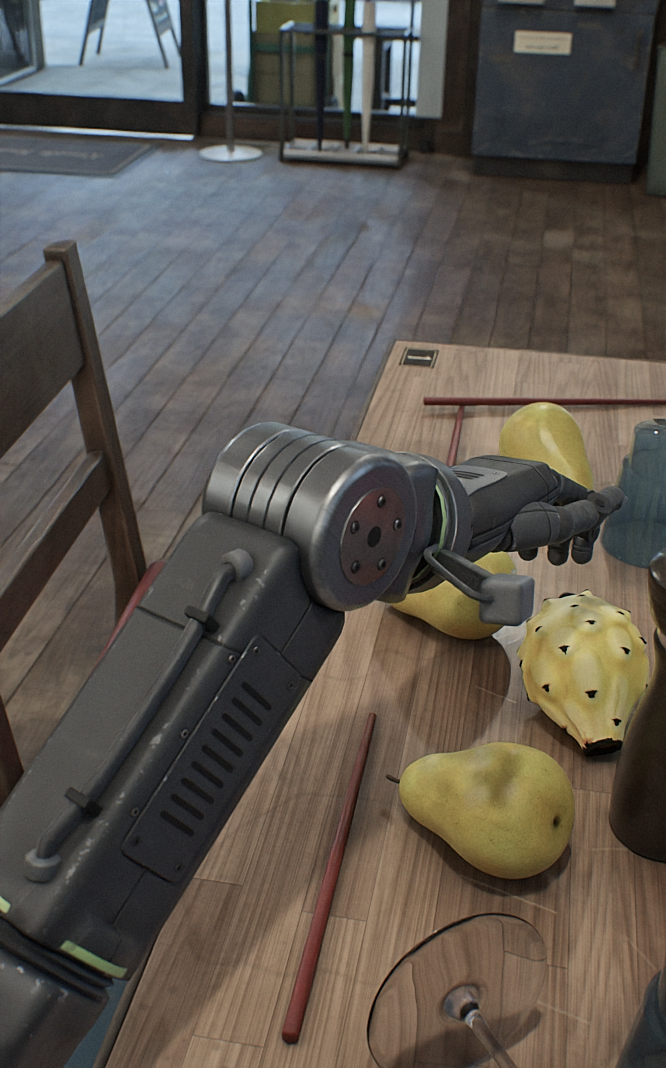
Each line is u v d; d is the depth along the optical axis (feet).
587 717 2.256
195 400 9.367
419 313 11.166
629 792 2.053
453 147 16.740
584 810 2.181
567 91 14.977
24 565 3.597
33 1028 1.347
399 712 2.413
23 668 6.348
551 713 2.305
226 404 9.314
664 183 14.854
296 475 1.594
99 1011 1.539
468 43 16.093
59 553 3.848
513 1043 1.757
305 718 2.391
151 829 1.478
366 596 1.658
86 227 13.347
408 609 2.643
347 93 16.026
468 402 3.666
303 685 1.647
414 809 2.078
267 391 9.545
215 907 1.967
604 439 3.527
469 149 16.715
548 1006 1.814
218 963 1.870
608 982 1.854
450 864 2.060
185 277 11.928
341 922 1.946
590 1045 1.757
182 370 9.880
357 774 2.226
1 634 3.439
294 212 14.038
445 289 11.770
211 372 9.856
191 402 9.333
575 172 15.526
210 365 9.984
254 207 14.190
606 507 2.080
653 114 14.599
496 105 15.203
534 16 14.643
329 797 2.197
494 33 14.813
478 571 1.709
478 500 1.905
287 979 1.847
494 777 1.940
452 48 16.157
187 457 8.516
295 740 2.333
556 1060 1.734
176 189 14.827
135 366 9.934
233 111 16.151
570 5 14.516
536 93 15.052
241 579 1.541
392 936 1.923
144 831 1.469
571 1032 1.775
